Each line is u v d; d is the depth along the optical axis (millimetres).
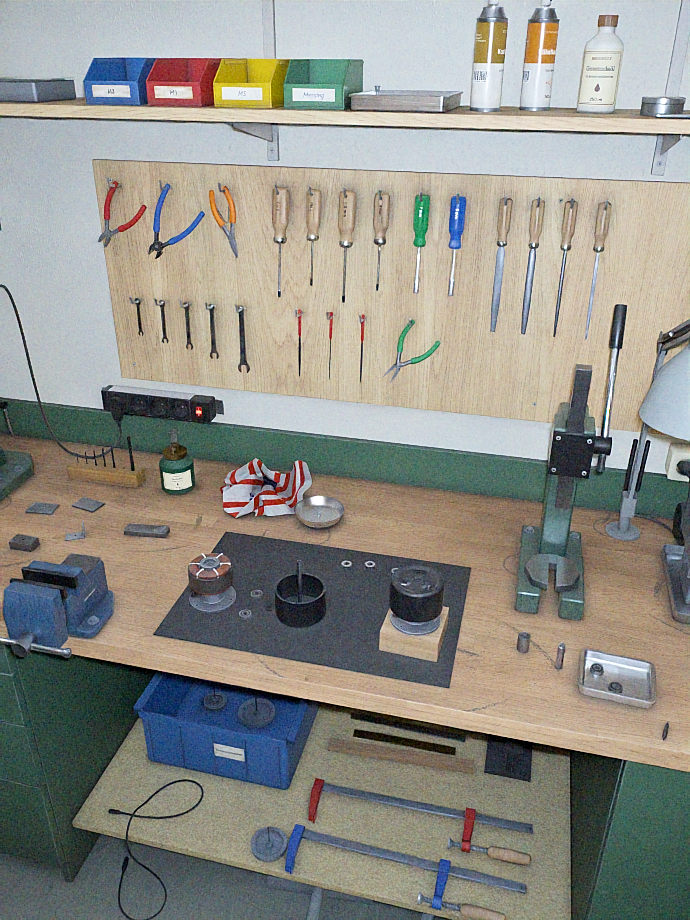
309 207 1557
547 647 1341
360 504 1760
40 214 1774
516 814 1784
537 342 1605
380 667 1291
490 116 1229
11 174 1747
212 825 1755
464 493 1806
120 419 1908
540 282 1549
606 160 1442
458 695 1240
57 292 1856
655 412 1072
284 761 1791
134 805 1800
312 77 1448
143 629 1377
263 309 1721
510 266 1549
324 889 1759
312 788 1821
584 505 1750
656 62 1354
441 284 1599
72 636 1360
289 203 1600
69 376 1957
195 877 1814
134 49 1559
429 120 1254
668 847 1266
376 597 1456
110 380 1932
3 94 1455
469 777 1875
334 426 1836
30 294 1876
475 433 1755
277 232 1591
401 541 1628
